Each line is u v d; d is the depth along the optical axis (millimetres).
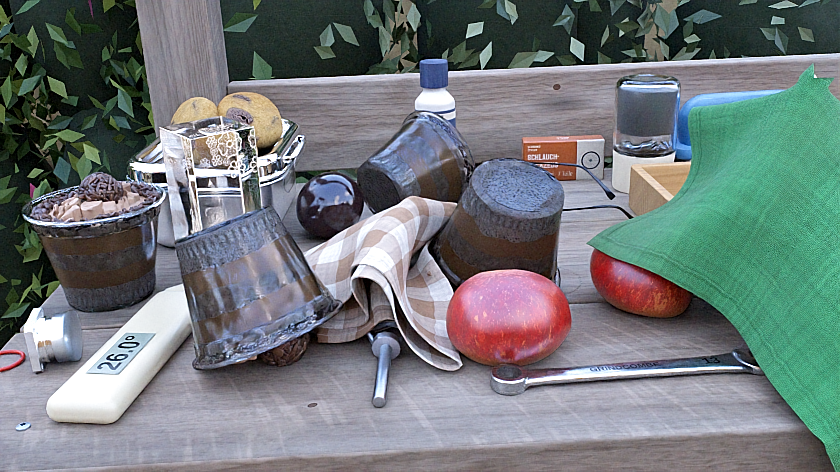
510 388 454
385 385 458
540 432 423
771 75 889
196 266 464
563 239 681
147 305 552
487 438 419
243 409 454
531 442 416
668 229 497
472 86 881
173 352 512
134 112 1754
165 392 475
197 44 815
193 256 465
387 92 880
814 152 459
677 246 486
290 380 482
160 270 652
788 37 1612
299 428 435
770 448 422
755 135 494
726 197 478
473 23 1523
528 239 523
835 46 1641
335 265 539
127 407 455
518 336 460
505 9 1506
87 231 547
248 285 458
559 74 880
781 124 477
